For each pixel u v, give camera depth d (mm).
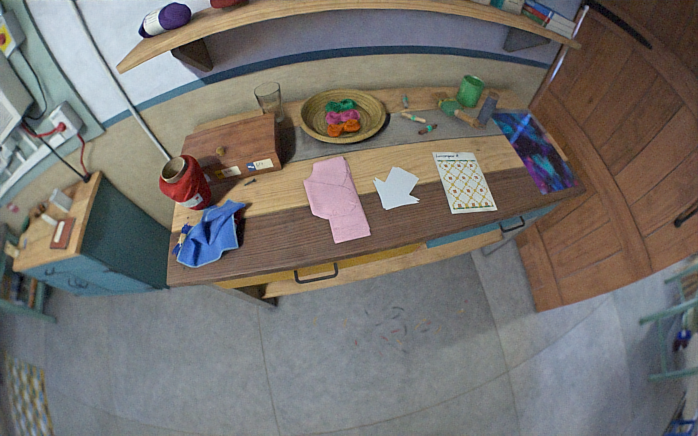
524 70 823
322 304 1212
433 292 1234
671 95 232
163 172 451
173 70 565
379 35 655
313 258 531
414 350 1090
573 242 865
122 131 660
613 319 1013
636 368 749
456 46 715
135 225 1011
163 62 527
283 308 1198
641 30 241
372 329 1149
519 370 979
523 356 1017
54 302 1026
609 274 632
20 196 541
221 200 605
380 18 600
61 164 604
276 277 646
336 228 561
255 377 1013
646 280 1099
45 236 572
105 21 313
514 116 795
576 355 955
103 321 1051
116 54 420
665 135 308
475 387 967
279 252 537
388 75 805
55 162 559
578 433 662
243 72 667
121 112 595
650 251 422
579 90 679
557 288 957
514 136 734
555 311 1121
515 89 928
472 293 1221
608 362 864
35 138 408
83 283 840
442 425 879
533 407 850
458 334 1117
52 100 366
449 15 601
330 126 686
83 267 684
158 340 1055
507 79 871
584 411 737
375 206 594
